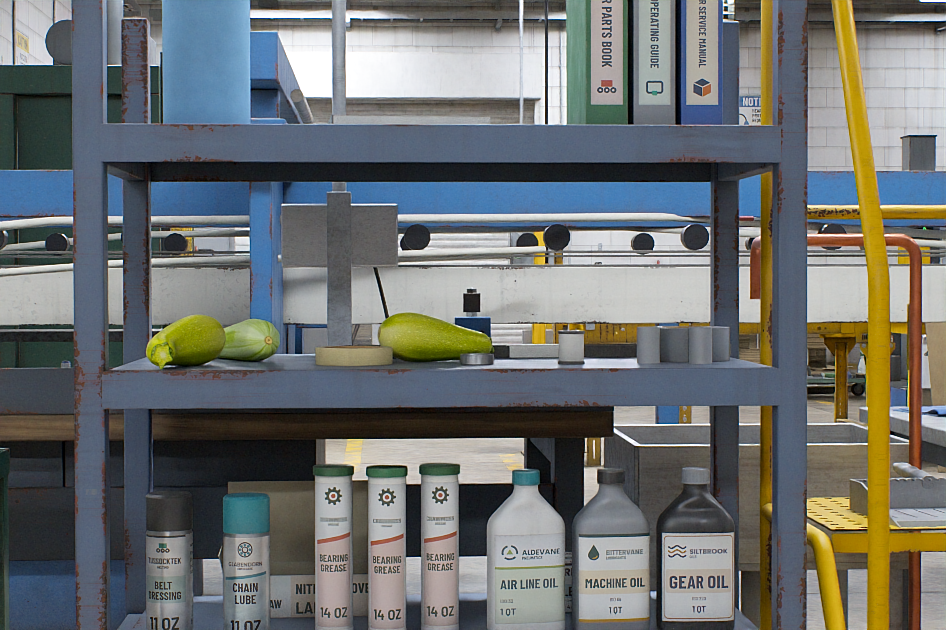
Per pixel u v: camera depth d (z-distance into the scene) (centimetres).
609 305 551.7
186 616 256.1
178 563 255.0
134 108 282.8
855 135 230.7
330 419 299.4
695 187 553.2
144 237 283.3
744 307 553.8
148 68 284.1
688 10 252.6
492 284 549.7
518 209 550.6
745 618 279.7
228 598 253.1
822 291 554.9
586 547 255.6
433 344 257.8
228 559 252.9
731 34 287.3
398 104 1869.8
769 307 284.9
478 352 262.3
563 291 550.8
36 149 1027.4
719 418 288.6
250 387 238.9
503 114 1875.4
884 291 221.8
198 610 276.3
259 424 298.9
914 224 668.3
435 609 258.3
